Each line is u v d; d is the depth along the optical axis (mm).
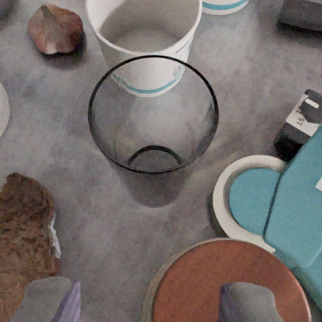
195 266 319
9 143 481
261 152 477
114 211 458
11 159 476
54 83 504
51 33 488
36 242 433
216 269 318
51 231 434
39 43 494
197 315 308
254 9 533
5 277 424
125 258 443
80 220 455
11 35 524
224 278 316
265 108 493
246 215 415
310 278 402
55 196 463
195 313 309
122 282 436
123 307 429
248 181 425
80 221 455
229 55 514
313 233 408
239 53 515
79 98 498
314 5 503
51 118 490
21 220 441
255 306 114
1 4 514
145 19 505
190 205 459
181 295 313
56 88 502
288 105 494
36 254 430
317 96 430
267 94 498
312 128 442
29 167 473
